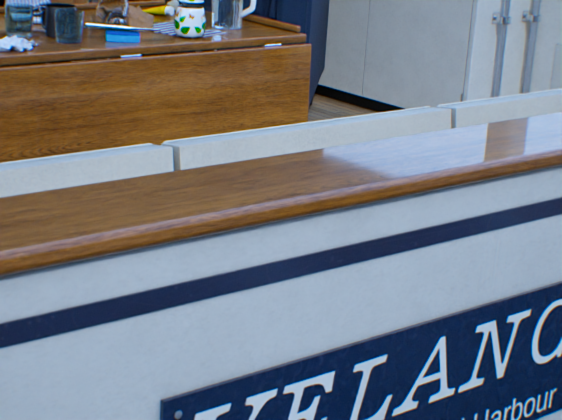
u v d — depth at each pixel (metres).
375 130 2.575
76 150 3.584
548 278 2.544
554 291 2.557
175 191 1.975
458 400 2.432
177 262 1.873
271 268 2.002
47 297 1.732
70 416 1.813
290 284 2.047
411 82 6.185
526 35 6.104
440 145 2.395
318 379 2.142
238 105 3.950
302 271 2.052
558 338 2.613
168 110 3.771
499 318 2.452
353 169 2.179
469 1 5.836
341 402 2.199
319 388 2.150
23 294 1.704
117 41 3.719
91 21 4.075
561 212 2.507
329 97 6.732
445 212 2.267
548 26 6.053
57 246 1.701
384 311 2.225
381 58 6.316
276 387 2.077
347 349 2.172
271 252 1.999
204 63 3.821
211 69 3.845
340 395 2.192
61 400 1.795
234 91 3.926
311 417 2.156
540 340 2.570
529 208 2.430
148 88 3.703
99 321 1.798
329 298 2.119
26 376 1.743
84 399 1.822
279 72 4.033
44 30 3.834
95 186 1.971
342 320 2.156
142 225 1.800
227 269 1.944
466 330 2.390
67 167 2.098
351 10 6.429
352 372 2.197
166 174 2.066
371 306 2.197
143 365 1.881
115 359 1.842
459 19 5.896
